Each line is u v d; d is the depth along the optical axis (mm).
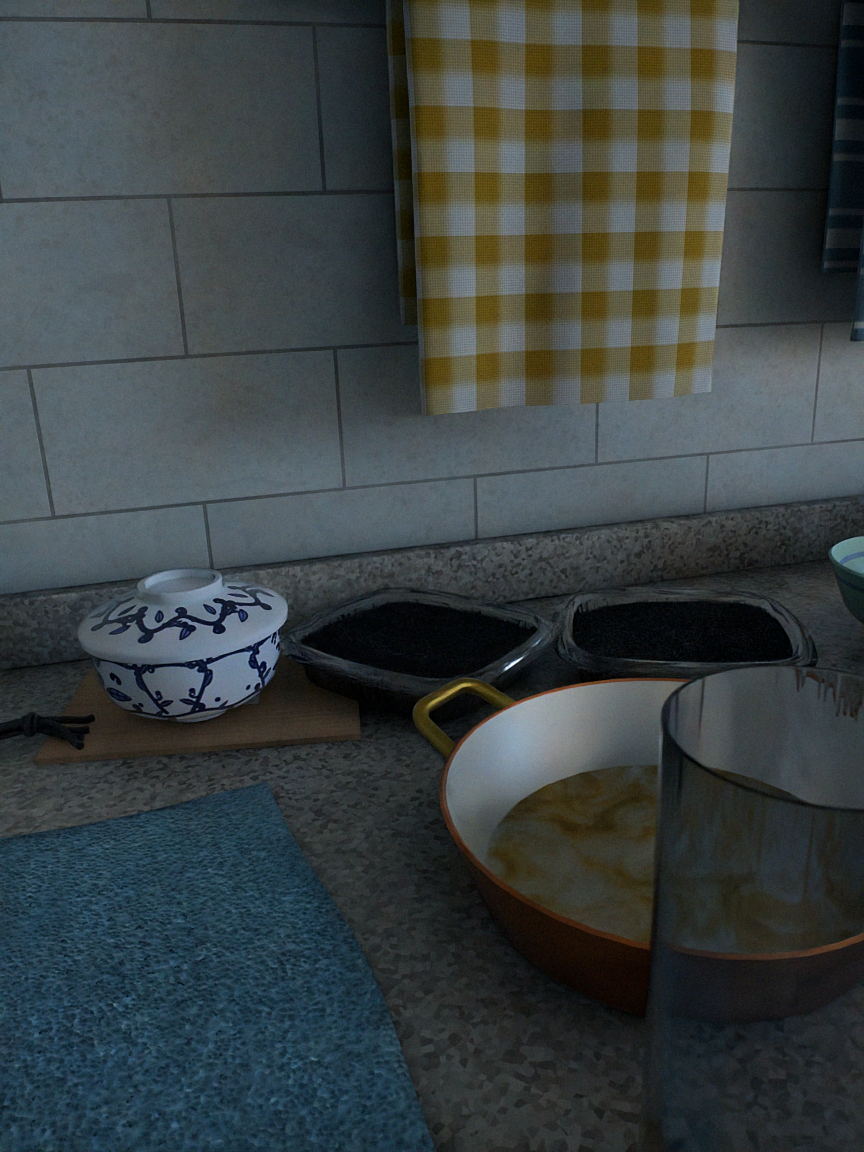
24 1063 286
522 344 580
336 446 634
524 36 519
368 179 586
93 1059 287
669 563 723
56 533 599
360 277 604
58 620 603
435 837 405
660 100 545
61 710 543
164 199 557
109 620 487
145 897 365
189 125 548
